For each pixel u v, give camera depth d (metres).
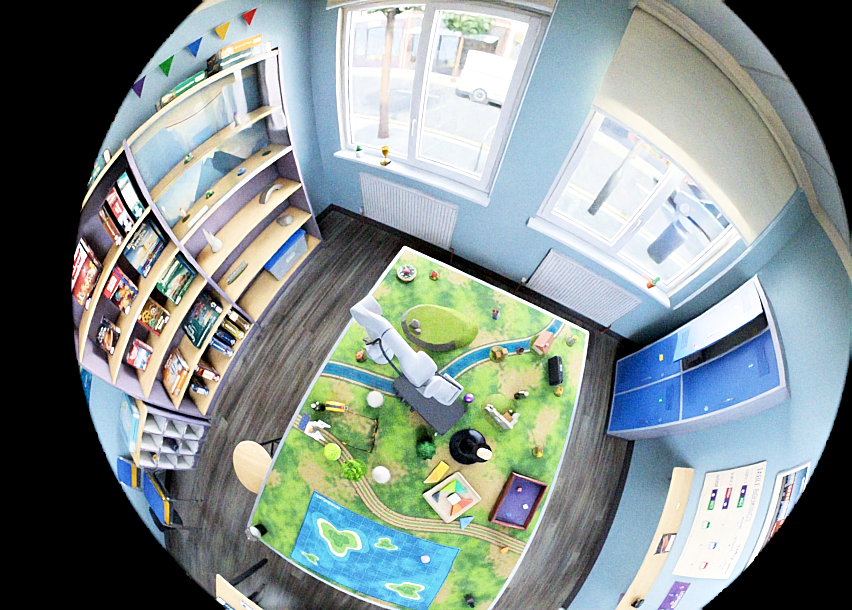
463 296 1.254
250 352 1.564
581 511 1.394
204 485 0.713
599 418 1.907
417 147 1.639
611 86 0.724
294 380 1.580
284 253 1.744
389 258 2.372
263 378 1.499
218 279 1.309
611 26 0.476
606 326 2.345
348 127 1.647
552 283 2.129
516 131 1.251
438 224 2.111
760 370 0.535
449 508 0.712
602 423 1.883
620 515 1.236
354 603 0.587
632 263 1.686
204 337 1.055
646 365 1.681
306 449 0.721
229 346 1.400
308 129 1.567
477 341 1.141
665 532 0.609
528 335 1.211
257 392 1.422
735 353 0.788
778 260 0.646
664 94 0.593
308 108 1.404
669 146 0.793
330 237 2.365
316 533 0.518
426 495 0.726
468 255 2.369
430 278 1.269
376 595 0.386
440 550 0.602
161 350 0.623
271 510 0.503
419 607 0.380
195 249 0.979
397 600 0.390
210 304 1.135
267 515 0.478
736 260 1.012
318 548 0.474
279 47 0.563
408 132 1.553
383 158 1.813
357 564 0.480
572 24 0.568
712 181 0.753
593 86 0.829
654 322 1.964
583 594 0.709
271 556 0.625
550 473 0.859
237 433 1.172
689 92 0.489
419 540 0.616
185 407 0.841
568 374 1.137
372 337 0.765
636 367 1.806
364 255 2.332
